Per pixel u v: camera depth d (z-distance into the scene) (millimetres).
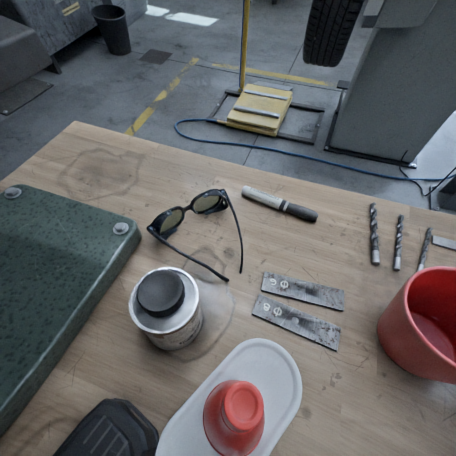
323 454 295
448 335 350
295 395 178
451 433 311
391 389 326
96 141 579
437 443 306
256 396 84
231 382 161
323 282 399
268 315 367
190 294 308
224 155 1909
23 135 2013
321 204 481
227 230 451
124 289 394
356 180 1762
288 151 1927
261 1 3392
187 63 2622
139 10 3115
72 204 437
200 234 447
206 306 378
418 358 287
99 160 546
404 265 414
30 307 345
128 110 2202
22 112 2162
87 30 2622
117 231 404
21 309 344
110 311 376
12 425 314
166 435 167
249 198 491
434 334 353
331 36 1389
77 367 339
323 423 307
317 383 328
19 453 302
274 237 443
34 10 2234
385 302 383
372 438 303
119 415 270
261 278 402
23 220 420
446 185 1639
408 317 276
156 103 2258
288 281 394
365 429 306
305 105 2194
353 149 1879
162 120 2132
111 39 2577
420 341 267
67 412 315
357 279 401
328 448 297
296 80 2444
